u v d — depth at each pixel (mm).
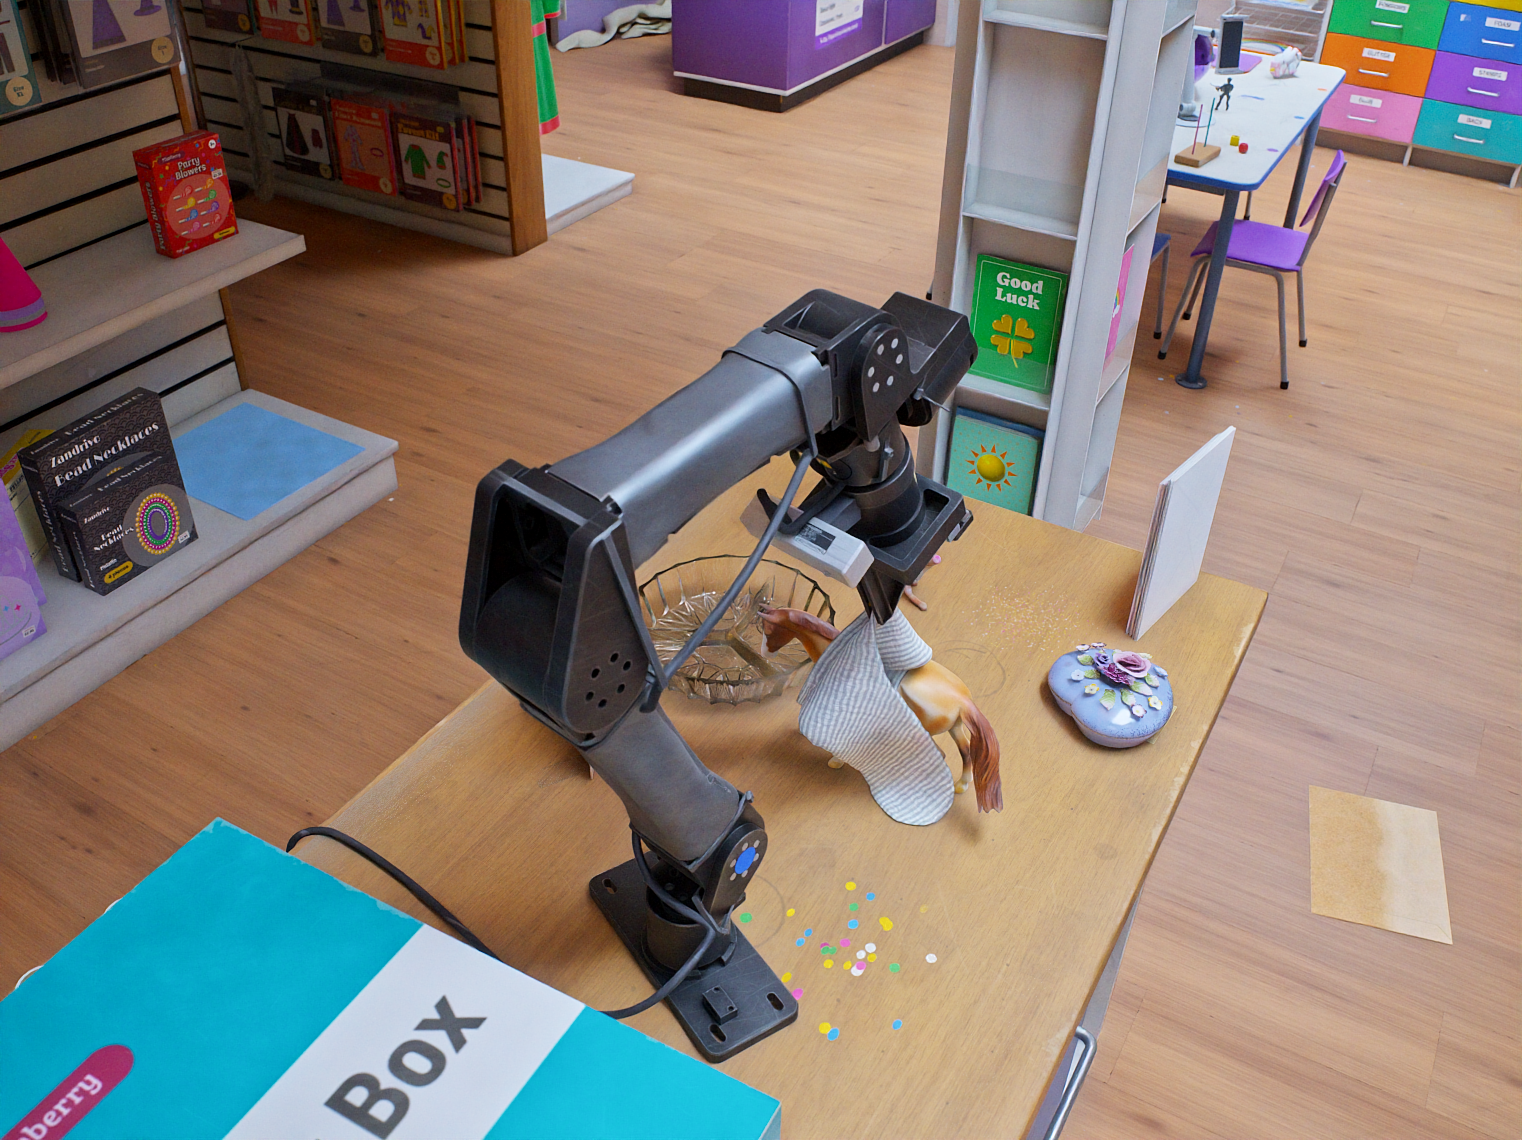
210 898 760
